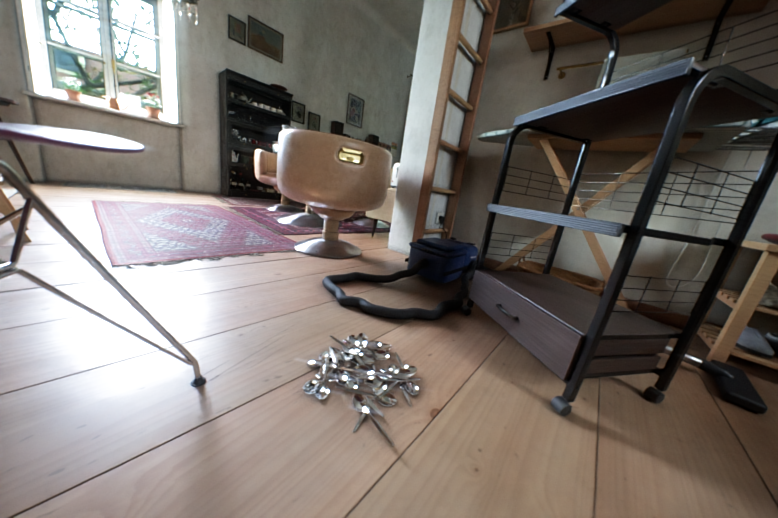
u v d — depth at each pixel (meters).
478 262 0.962
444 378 0.636
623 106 0.594
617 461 0.476
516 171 1.630
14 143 2.321
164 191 3.113
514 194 1.652
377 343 0.738
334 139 1.214
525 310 0.698
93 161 2.855
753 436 0.582
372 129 5.644
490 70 1.667
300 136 1.219
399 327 0.844
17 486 0.303
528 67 1.522
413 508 0.359
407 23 4.994
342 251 1.544
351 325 0.811
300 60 4.106
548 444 0.493
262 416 0.461
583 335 0.547
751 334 0.915
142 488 0.328
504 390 0.625
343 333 0.761
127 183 3.122
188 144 3.343
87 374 0.481
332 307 0.907
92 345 0.554
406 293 1.136
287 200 3.055
